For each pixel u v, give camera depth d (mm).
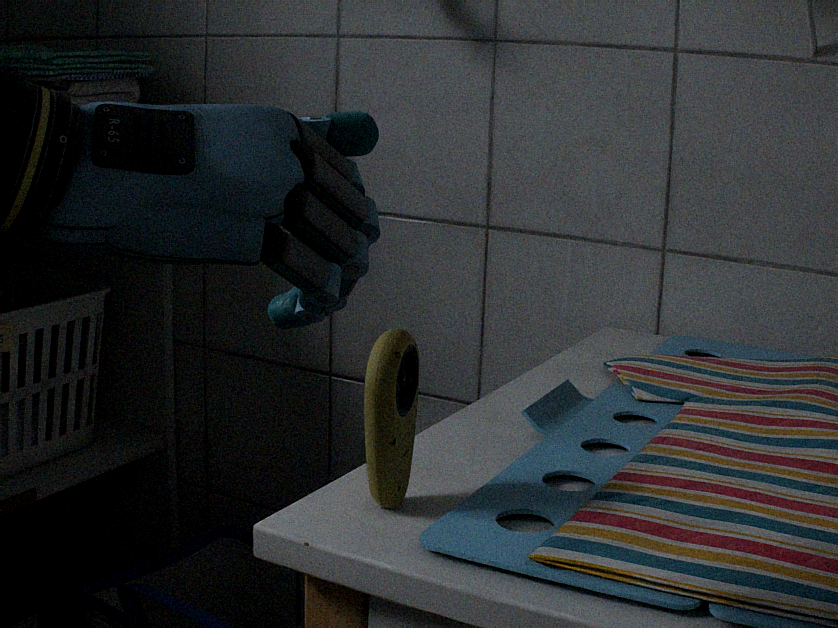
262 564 1333
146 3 1366
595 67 1080
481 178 1169
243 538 1343
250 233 410
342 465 1334
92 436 1405
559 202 1128
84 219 399
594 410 809
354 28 1215
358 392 1302
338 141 485
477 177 1171
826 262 995
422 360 1248
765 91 996
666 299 1087
